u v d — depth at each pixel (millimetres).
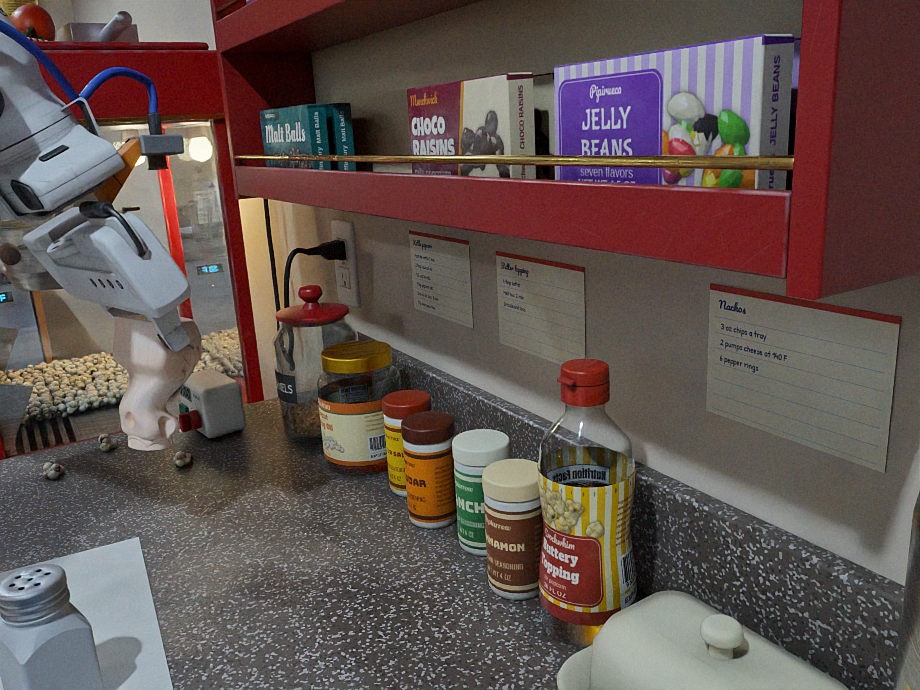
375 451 827
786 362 473
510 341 733
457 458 651
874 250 319
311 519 749
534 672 524
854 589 439
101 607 623
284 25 740
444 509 713
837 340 441
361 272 1009
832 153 292
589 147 447
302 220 1164
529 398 725
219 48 935
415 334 907
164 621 602
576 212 422
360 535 714
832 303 440
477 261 759
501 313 737
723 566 523
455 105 559
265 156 864
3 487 860
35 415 1162
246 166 934
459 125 559
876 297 417
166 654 563
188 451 931
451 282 809
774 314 474
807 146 298
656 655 445
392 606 605
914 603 238
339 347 853
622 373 606
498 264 726
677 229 362
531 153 516
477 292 770
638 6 510
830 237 302
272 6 756
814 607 465
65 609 496
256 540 716
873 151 305
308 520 748
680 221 359
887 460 429
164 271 573
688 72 374
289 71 983
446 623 581
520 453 719
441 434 694
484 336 774
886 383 420
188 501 801
